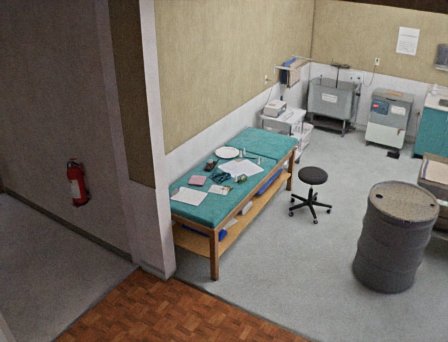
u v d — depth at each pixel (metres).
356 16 5.772
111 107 2.998
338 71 6.162
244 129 4.937
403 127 5.549
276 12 4.901
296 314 3.259
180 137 3.769
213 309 3.325
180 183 3.782
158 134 2.969
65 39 2.958
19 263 3.772
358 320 3.171
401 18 5.423
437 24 5.180
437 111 5.151
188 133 3.872
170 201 3.521
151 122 2.859
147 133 2.901
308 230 4.256
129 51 2.647
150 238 3.461
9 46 3.441
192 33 3.493
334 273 3.675
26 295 3.405
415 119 5.946
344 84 6.260
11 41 3.389
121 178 3.321
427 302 3.291
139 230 3.501
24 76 3.502
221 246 3.666
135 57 2.641
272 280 3.619
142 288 3.534
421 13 5.237
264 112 4.994
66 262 3.812
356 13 5.751
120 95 2.884
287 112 5.121
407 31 5.453
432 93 5.497
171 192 3.647
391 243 3.161
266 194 4.420
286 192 4.915
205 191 3.658
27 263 3.778
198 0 3.433
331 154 5.784
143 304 3.368
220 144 4.489
